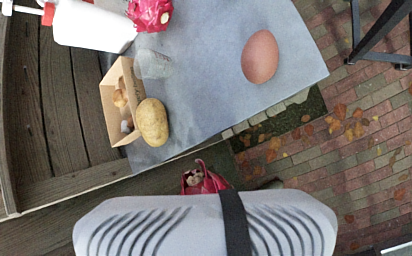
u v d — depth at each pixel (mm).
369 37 433
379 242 739
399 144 668
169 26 382
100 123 535
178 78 382
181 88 380
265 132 1154
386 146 718
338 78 849
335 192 912
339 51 824
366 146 789
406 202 643
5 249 254
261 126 1166
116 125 510
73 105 475
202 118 357
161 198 57
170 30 382
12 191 209
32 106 370
